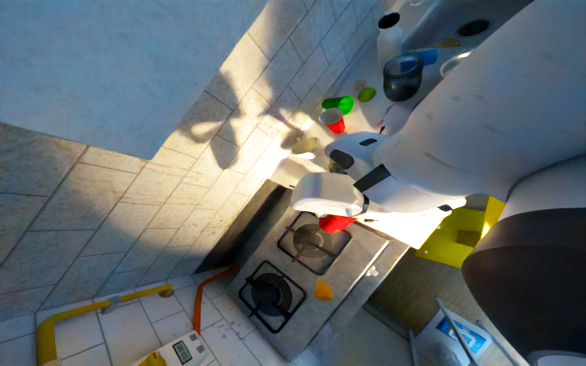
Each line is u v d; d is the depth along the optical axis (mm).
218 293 761
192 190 569
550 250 56
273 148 718
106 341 458
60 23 96
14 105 100
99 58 111
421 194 142
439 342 903
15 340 395
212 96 458
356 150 183
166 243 612
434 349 884
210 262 843
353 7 609
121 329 495
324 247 644
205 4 130
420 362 887
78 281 481
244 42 441
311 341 642
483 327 918
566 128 76
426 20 749
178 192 539
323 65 659
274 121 645
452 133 101
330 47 635
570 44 64
